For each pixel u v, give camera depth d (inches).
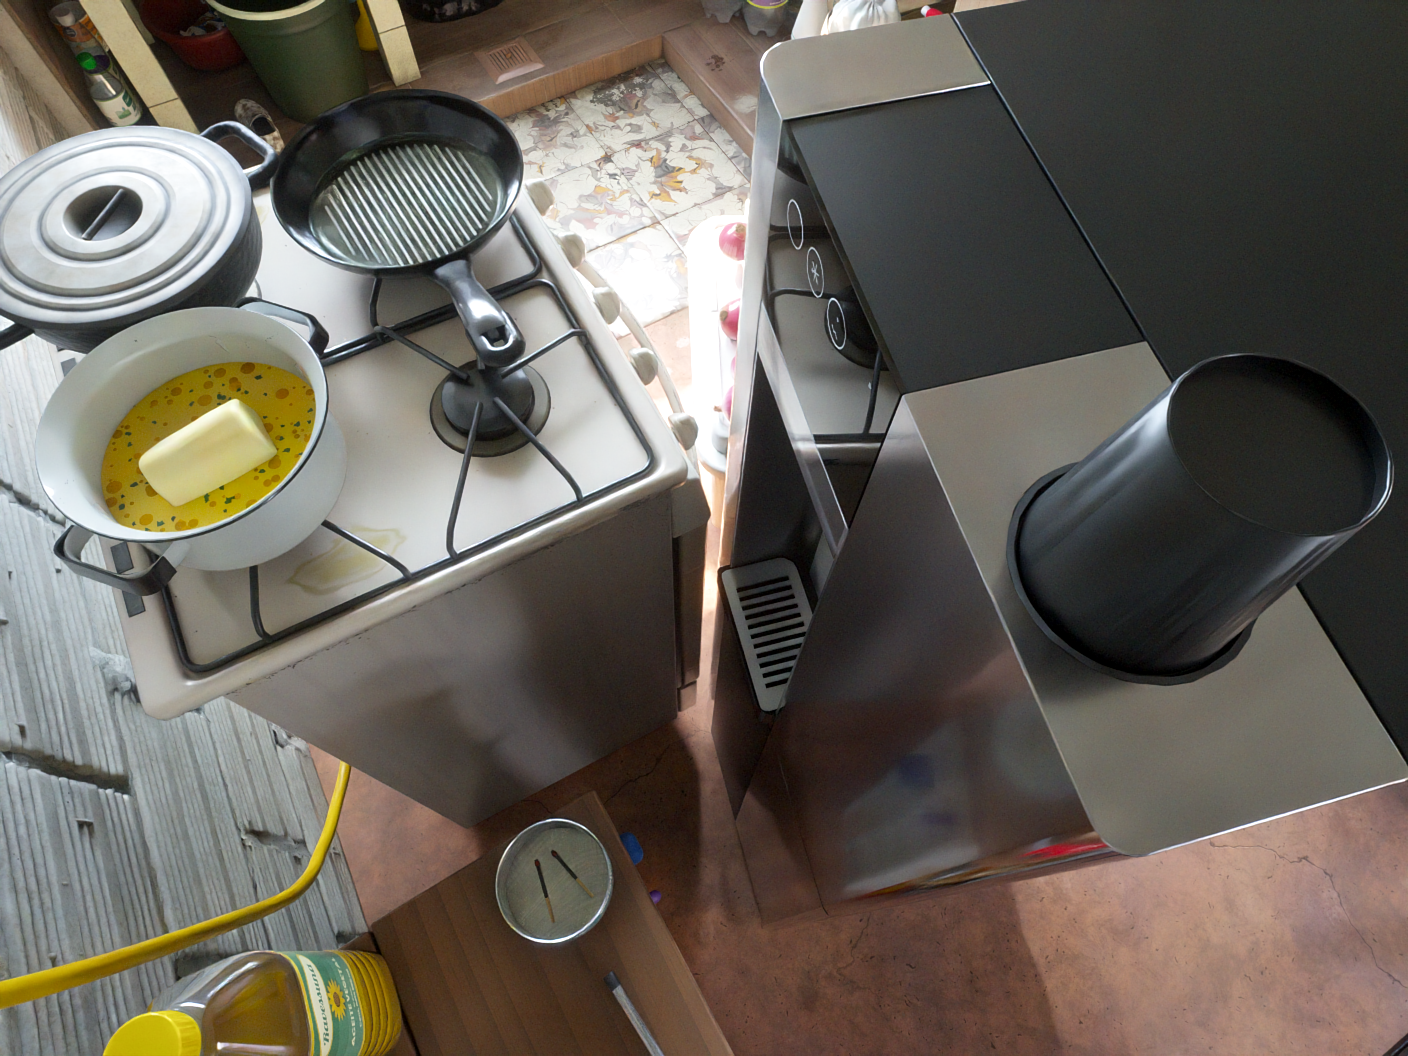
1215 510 8.40
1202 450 8.85
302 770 54.89
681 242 78.76
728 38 87.05
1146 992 52.78
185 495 24.65
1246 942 54.11
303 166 32.06
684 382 72.01
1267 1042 51.77
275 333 25.45
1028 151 14.96
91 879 29.57
